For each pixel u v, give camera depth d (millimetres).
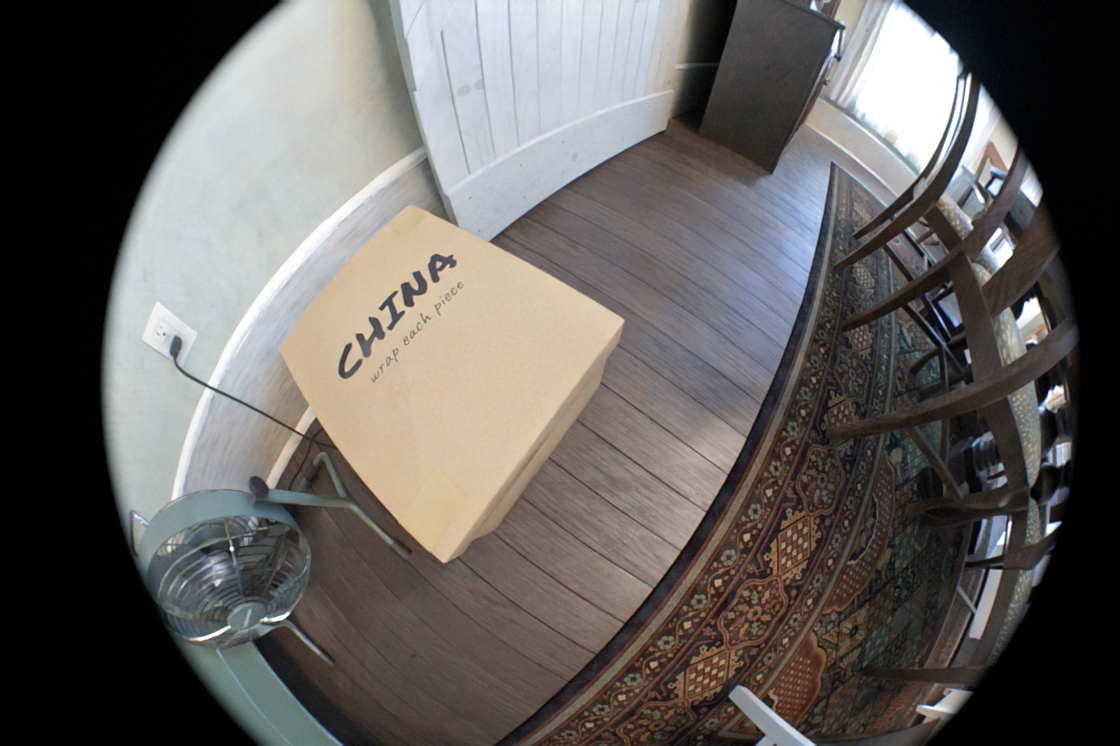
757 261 729
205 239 139
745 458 543
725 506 511
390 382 319
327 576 402
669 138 943
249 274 254
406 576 434
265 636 273
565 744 315
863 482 531
